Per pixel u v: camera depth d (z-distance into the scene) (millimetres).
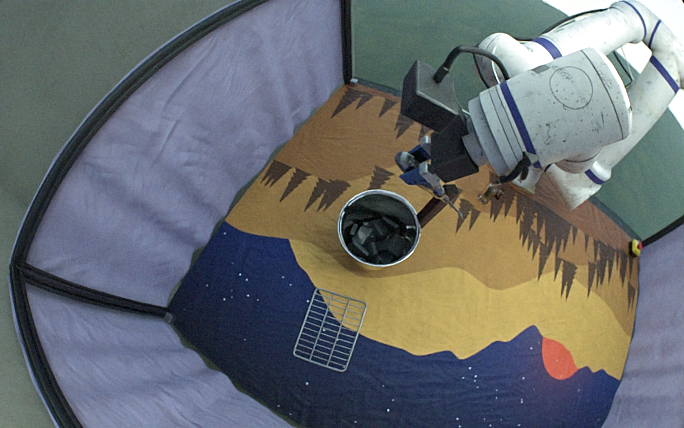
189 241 733
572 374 511
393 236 684
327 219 819
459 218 799
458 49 171
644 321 448
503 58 262
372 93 1078
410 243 625
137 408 241
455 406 546
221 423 379
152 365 410
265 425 476
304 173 899
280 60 705
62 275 309
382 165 899
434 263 740
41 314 194
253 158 843
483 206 814
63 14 206
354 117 1011
